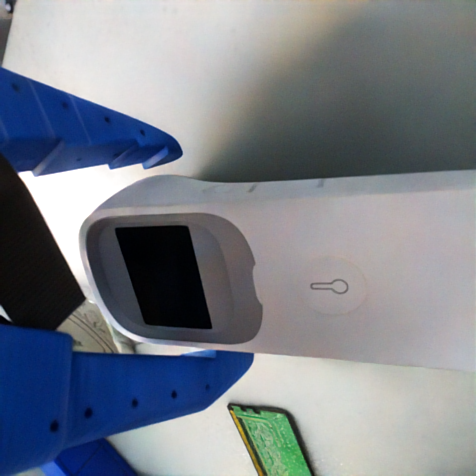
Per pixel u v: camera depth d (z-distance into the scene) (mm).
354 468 154
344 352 84
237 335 92
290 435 161
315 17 91
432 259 69
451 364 77
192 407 88
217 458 206
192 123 121
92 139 87
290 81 100
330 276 77
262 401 165
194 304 93
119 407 74
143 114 129
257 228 77
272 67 101
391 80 89
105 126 91
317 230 73
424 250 69
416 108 89
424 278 71
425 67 84
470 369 77
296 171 110
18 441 51
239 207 76
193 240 85
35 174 92
